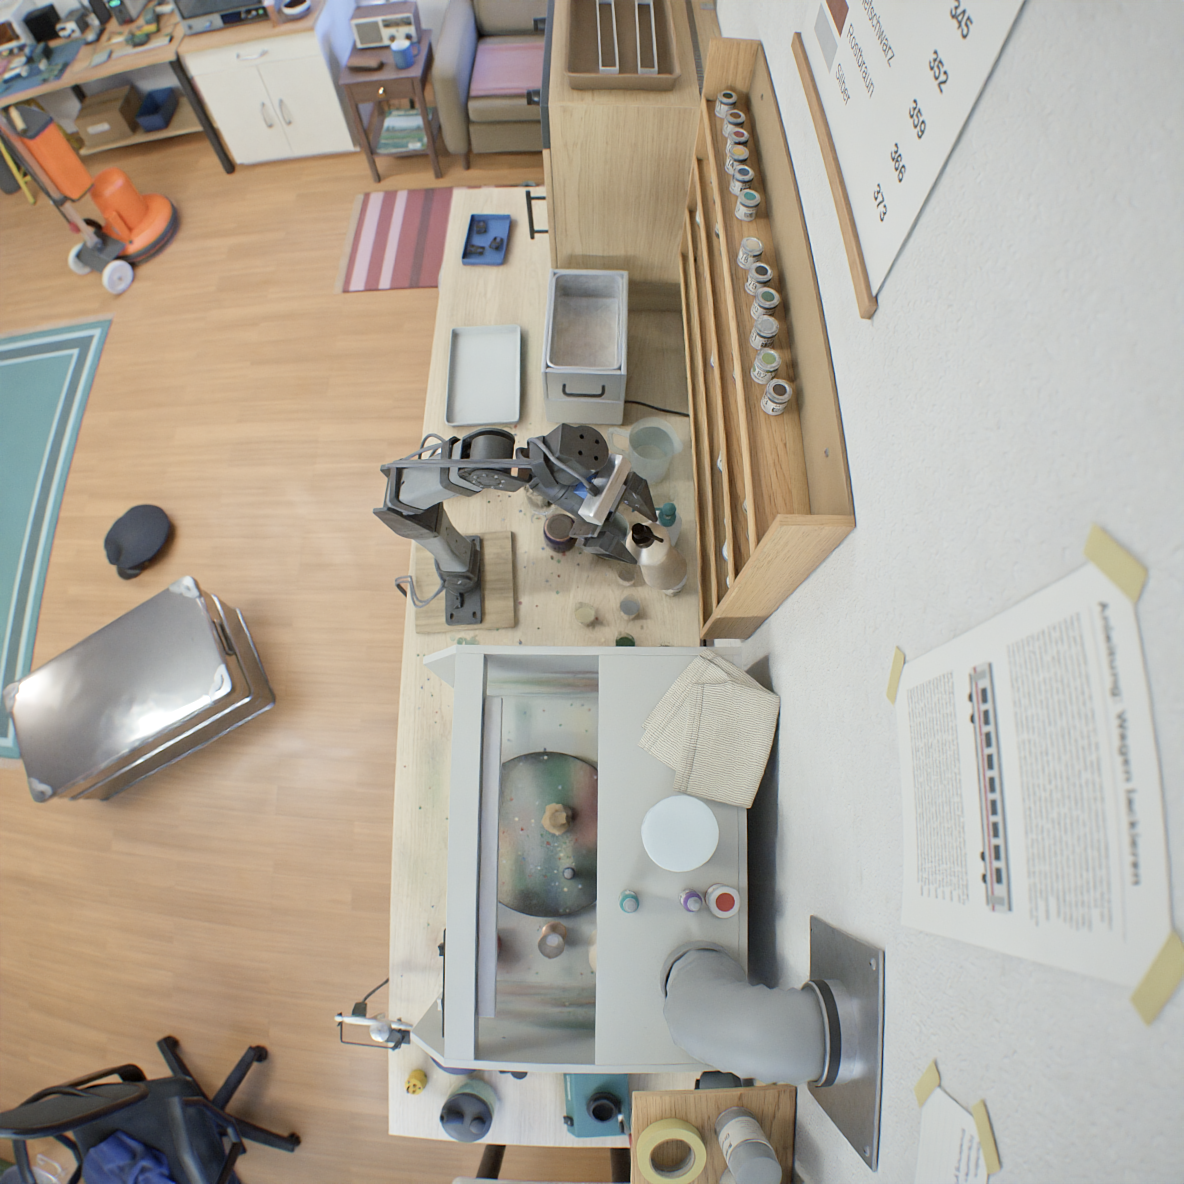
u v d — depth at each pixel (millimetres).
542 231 1463
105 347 2753
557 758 1340
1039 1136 289
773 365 816
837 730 710
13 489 2543
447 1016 837
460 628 1449
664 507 1354
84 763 1867
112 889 2068
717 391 992
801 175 790
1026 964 341
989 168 385
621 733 952
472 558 1329
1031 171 341
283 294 2796
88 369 2714
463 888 891
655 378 1636
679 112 1133
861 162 589
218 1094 1762
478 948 877
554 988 1188
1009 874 370
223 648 2042
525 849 1287
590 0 1237
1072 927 303
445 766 1375
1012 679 388
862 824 624
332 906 2067
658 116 1144
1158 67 223
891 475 582
